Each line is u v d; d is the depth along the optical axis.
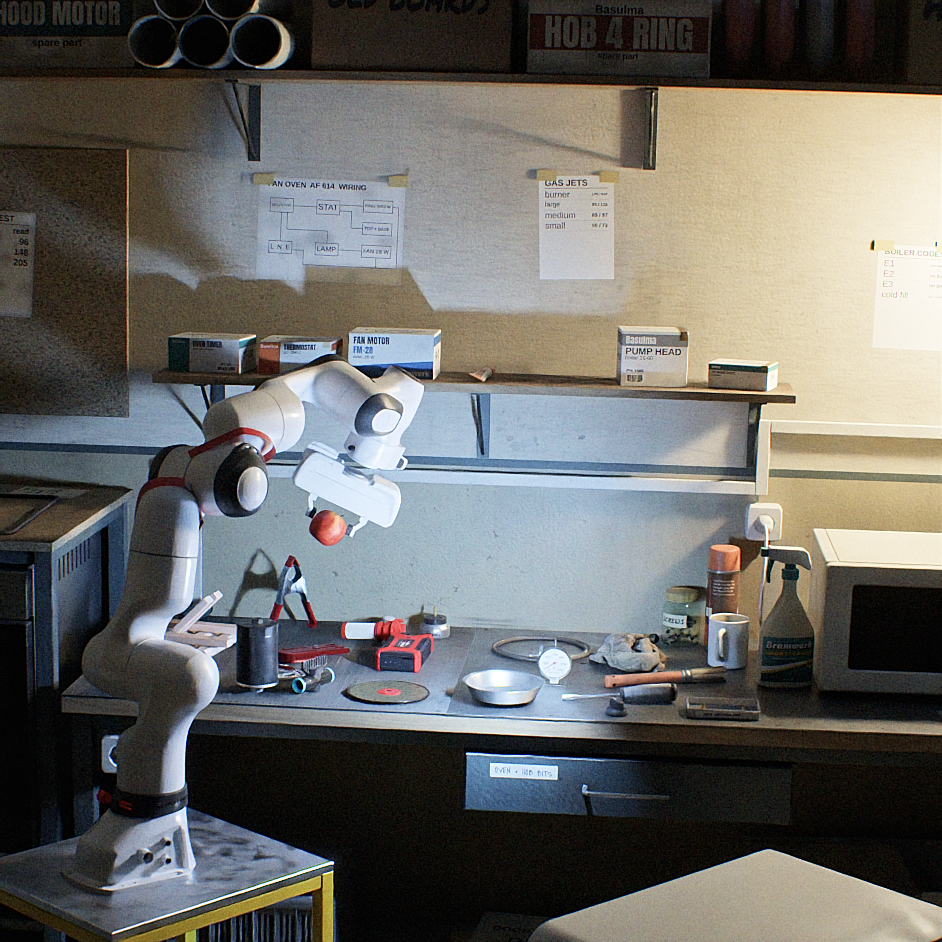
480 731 3.587
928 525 4.117
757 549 4.158
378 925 4.277
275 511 4.236
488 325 4.128
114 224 4.145
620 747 3.598
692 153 4.031
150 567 3.195
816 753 3.568
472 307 4.125
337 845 4.352
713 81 3.750
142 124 4.120
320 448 3.675
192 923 3.137
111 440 4.242
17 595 3.677
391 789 4.319
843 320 4.061
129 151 4.132
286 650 3.912
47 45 3.897
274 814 4.353
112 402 4.211
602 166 4.052
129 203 4.151
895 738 3.522
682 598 4.079
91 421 4.238
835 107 3.990
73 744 3.688
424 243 4.111
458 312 4.129
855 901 2.725
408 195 4.097
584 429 4.147
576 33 3.778
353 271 4.131
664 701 3.694
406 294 4.132
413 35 3.792
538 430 4.156
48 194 4.147
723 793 3.580
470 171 4.077
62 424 4.245
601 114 4.034
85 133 4.134
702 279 4.073
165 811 3.242
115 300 4.173
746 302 4.073
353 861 4.084
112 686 3.237
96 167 4.128
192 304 4.176
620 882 4.309
